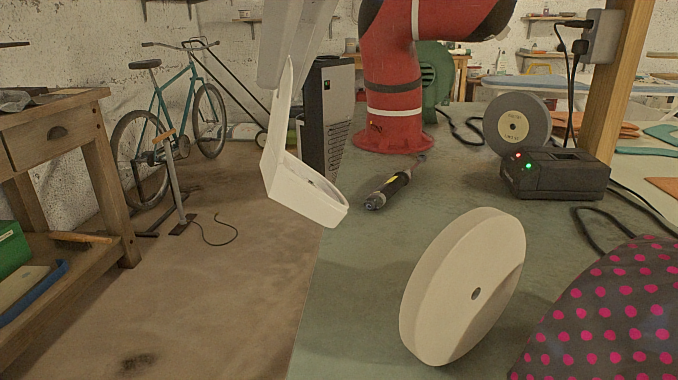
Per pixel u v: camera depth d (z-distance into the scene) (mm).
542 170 633
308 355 366
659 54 1635
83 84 2347
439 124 1131
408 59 847
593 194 643
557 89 1540
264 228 2290
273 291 1762
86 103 1559
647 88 1463
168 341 1490
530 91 1651
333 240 554
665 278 285
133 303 1693
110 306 1675
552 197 652
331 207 286
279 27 240
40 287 1439
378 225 592
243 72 4028
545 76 1737
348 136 1030
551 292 442
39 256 1685
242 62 3987
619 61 729
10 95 1256
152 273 1895
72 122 1487
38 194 2035
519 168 673
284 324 1571
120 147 2710
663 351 267
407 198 678
